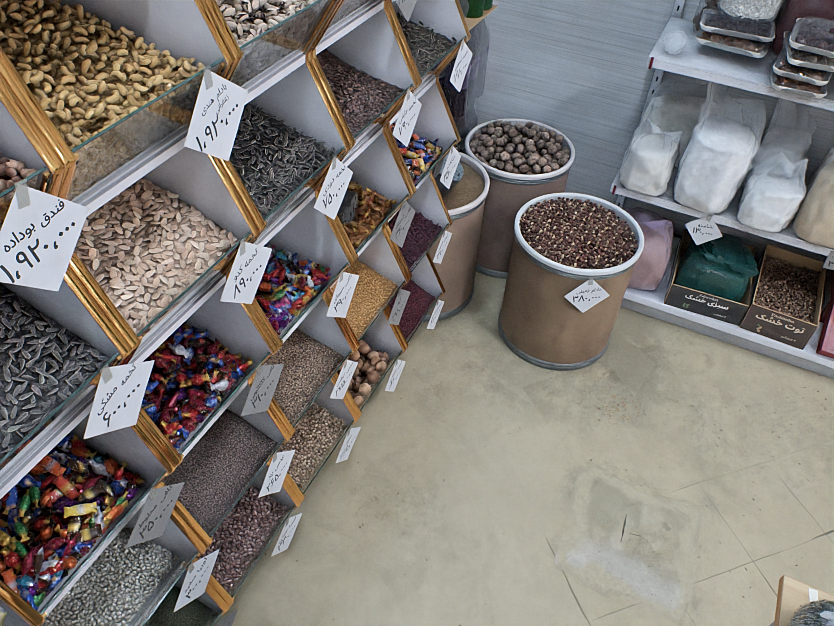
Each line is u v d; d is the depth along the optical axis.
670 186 2.373
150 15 0.913
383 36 1.455
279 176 1.251
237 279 1.119
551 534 1.946
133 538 1.101
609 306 2.212
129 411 0.978
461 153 2.433
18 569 1.038
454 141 1.887
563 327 2.240
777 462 2.147
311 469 1.827
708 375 2.396
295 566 1.851
